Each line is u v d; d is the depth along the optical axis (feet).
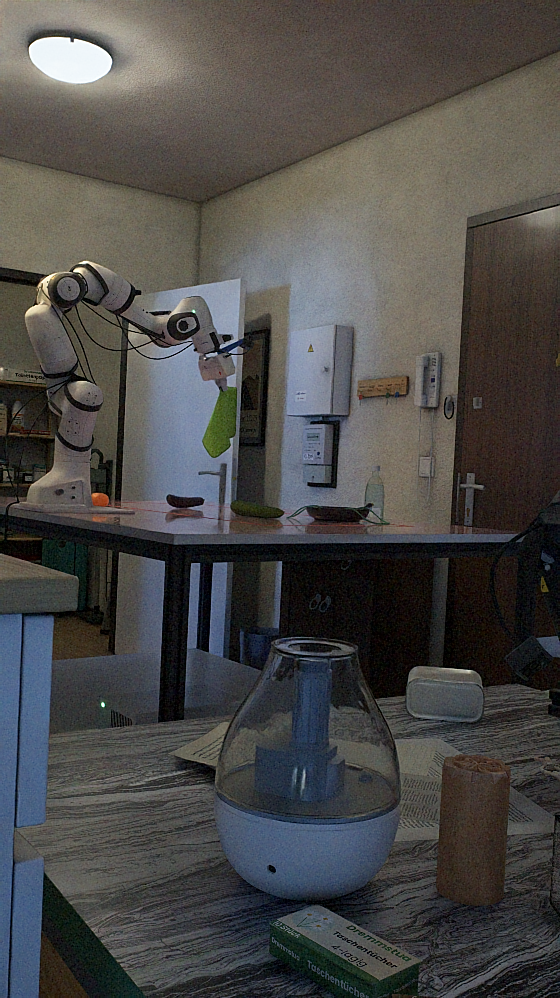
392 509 13.048
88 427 9.359
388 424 13.155
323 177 14.534
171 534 6.832
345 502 13.915
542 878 2.759
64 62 11.153
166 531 7.032
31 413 23.113
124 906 2.456
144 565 16.476
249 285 16.235
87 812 3.108
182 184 16.588
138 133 14.158
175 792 3.341
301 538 7.504
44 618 1.712
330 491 14.220
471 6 9.909
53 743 3.854
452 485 12.100
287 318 15.261
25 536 22.278
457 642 11.887
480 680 4.691
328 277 14.375
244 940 2.308
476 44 10.761
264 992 2.082
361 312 13.700
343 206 14.104
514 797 3.450
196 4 10.149
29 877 1.722
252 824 2.437
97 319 21.593
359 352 13.718
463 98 12.084
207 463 15.327
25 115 13.646
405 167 12.975
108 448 20.939
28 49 11.457
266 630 15.207
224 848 2.561
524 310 11.100
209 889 2.580
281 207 15.472
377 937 2.187
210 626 15.234
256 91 12.387
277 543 7.366
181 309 9.864
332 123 13.381
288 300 15.248
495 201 11.593
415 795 3.410
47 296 9.072
